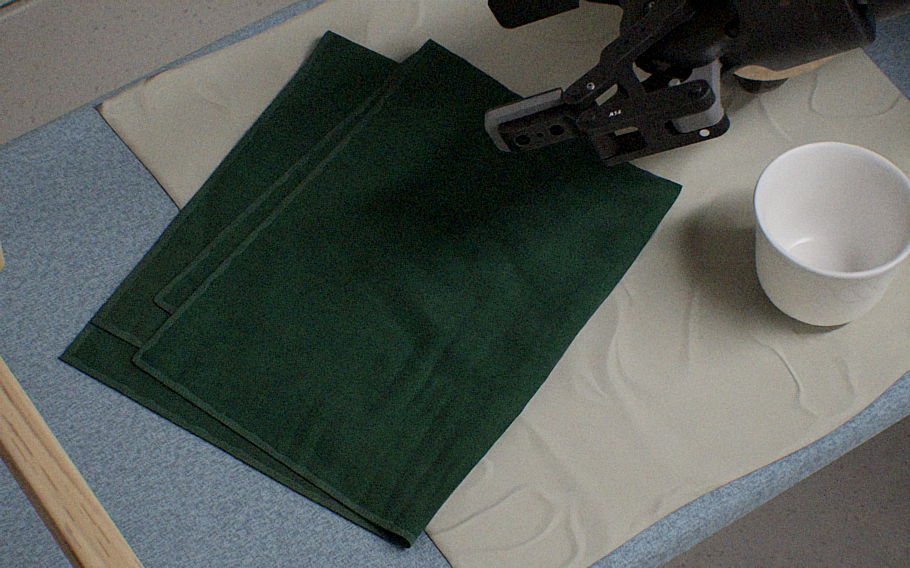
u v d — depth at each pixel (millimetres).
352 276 1135
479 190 1165
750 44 1024
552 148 1180
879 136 1193
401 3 1240
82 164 1179
